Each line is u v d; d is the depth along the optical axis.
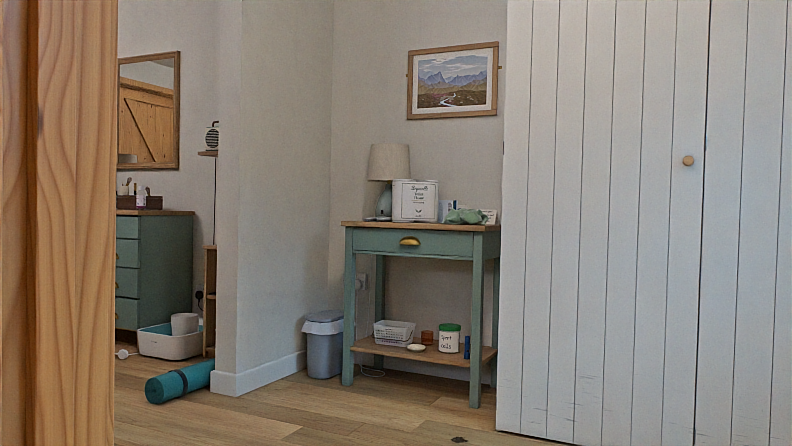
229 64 2.558
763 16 1.818
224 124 2.575
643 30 1.968
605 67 2.022
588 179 2.052
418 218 2.665
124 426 2.187
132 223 3.279
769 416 1.827
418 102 2.972
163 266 3.432
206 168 3.607
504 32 2.781
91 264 0.527
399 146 2.832
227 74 2.563
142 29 3.829
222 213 2.588
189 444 2.036
